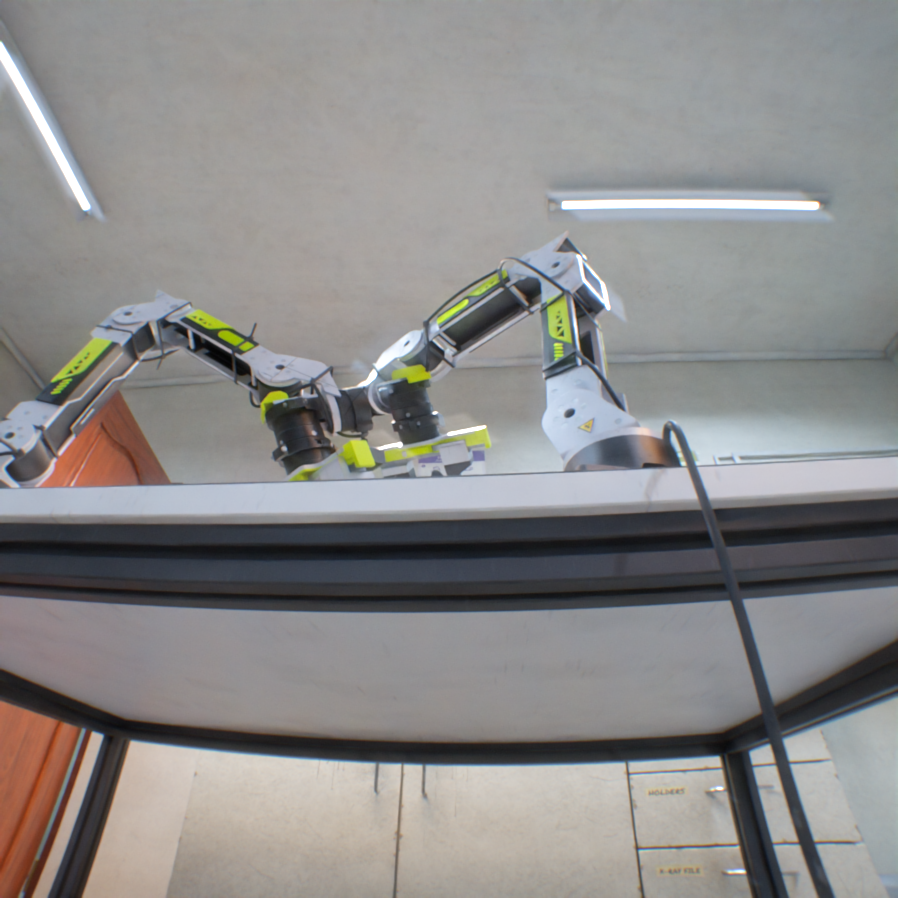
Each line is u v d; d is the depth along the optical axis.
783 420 2.478
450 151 2.071
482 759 1.029
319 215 2.328
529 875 0.990
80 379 0.621
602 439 0.421
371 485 0.347
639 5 1.581
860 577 0.294
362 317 2.785
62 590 0.360
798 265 2.351
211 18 1.668
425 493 0.337
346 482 0.351
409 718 0.853
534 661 0.566
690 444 2.442
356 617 0.476
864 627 0.490
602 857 0.997
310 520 0.343
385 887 1.000
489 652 0.543
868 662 0.571
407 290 2.640
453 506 0.328
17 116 1.931
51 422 0.580
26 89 1.796
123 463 2.124
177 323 0.796
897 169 1.930
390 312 2.753
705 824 1.012
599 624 0.472
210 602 0.347
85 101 1.895
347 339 2.907
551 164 2.088
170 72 1.818
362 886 1.005
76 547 0.360
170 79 1.839
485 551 0.326
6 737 1.393
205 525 0.352
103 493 0.370
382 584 0.308
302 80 1.852
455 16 1.654
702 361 2.840
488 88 1.856
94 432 1.902
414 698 0.728
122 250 2.477
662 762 1.119
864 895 0.889
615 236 2.334
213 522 0.352
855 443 2.323
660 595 0.310
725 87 1.766
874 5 1.524
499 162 2.097
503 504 0.324
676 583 0.295
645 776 1.103
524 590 0.306
